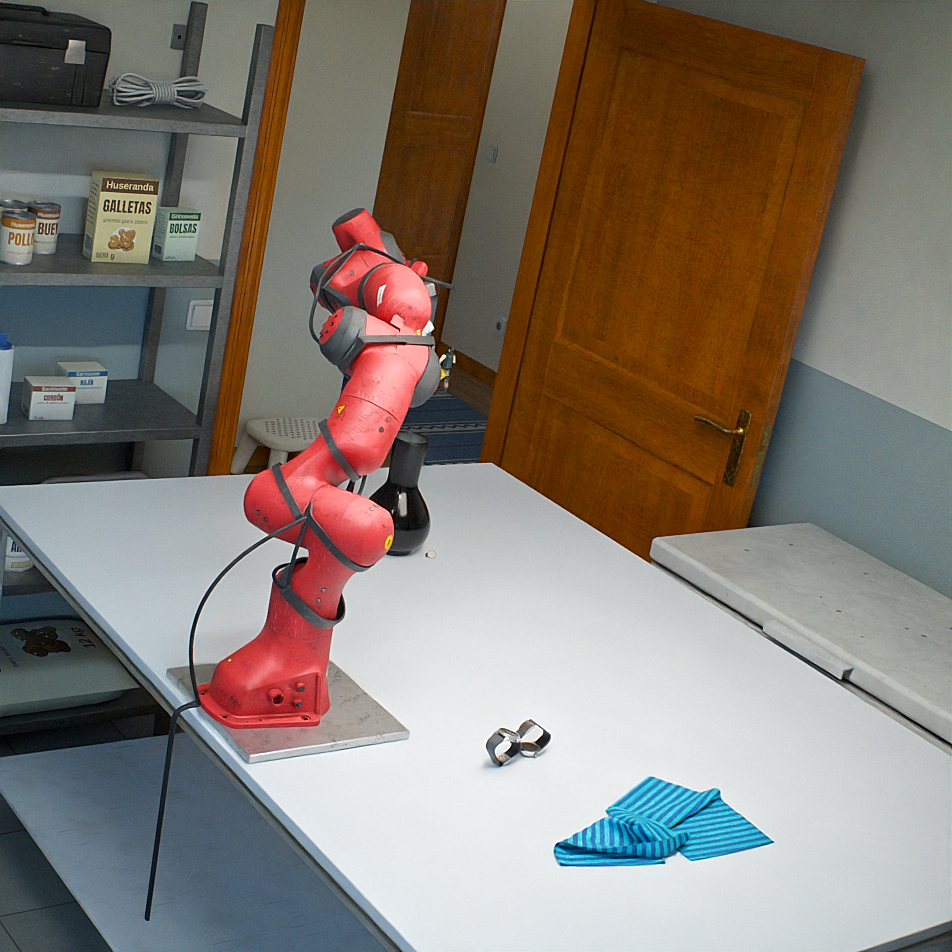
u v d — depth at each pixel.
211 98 4.175
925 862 2.749
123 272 3.823
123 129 3.671
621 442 4.799
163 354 4.376
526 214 7.853
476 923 2.348
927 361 4.216
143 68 4.035
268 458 6.493
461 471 4.142
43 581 3.993
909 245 4.238
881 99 4.277
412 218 9.296
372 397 2.727
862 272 4.362
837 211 4.415
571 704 3.057
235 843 3.599
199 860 3.511
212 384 4.060
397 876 2.422
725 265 4.434
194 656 2.945
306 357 6.433
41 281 3.692
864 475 4.396
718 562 3.991
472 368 8.218
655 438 4.675
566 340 4.959
